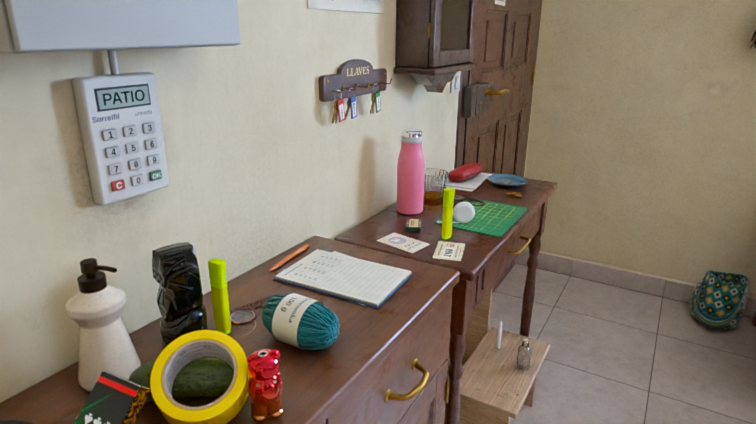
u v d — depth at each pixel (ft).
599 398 6.147
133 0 1.995
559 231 9.063
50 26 1.757
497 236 4.016
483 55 6.256
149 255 2.641
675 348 7.122
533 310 8.049
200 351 2.094
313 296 2.974
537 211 5.155
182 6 2.187
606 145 8.271
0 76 1.932
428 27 4.210
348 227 4.276
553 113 8.548
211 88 2.795
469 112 5.895
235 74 2.924
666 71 7.566
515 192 4.992
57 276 2.250
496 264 4.163
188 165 2.753
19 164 2.041
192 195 2.812
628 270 8.638
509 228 4.186
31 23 1.706
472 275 3.439
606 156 8.318
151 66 2.462
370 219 4.354
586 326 7.628
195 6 2.242
